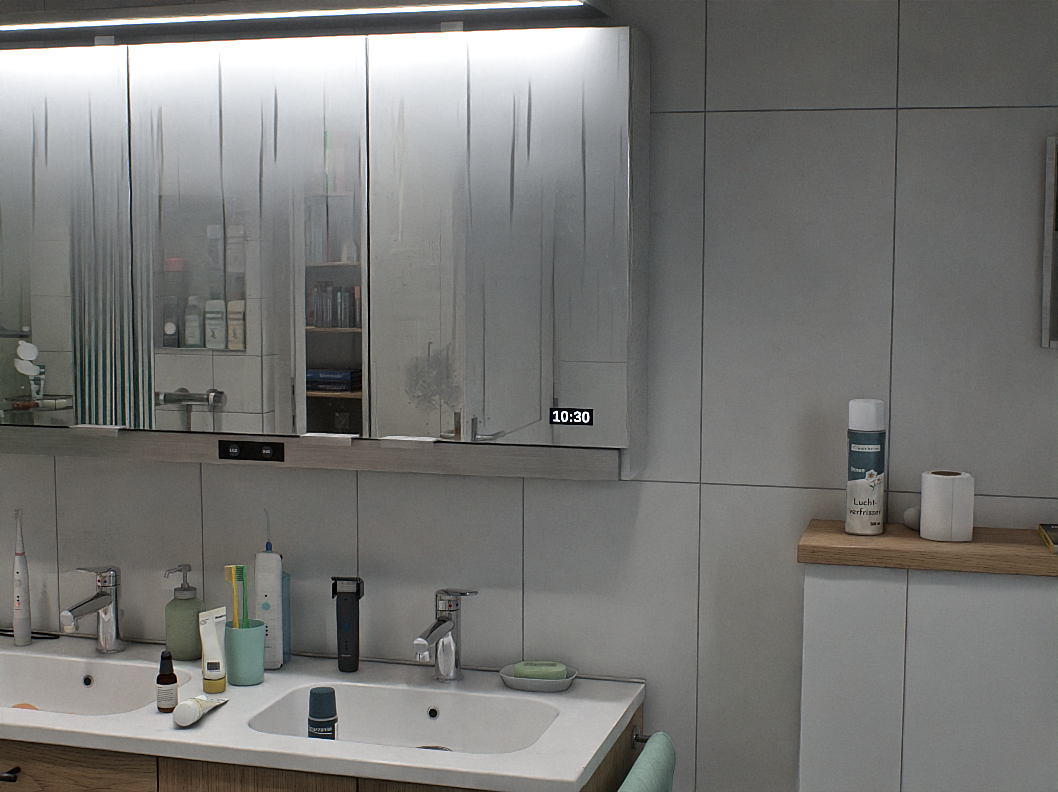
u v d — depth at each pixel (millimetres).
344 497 2702
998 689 2241
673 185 2497
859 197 2421
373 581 2702
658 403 2538
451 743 2516
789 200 2450
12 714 2389
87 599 2691
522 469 2458
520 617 2636
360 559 2705
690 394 2522
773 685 2530
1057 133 2334
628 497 2566
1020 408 2386
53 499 2859
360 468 2532
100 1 2740
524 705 2495
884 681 2284
